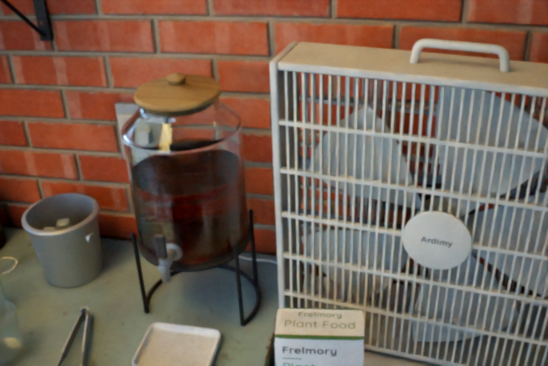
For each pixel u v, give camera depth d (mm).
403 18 1011
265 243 1296
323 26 1046
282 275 1050
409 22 1016
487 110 838
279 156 939
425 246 922
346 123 874
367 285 1007
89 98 1211
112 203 1329
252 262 1173
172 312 1156
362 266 991
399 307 1176
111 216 1348
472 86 787
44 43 1171
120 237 1372
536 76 792
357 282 1004
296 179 948
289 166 944
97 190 1320
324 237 1008
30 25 1104
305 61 864
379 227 944
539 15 962
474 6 977
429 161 959
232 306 1166
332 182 994
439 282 949
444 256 919
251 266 1269
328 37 1053
